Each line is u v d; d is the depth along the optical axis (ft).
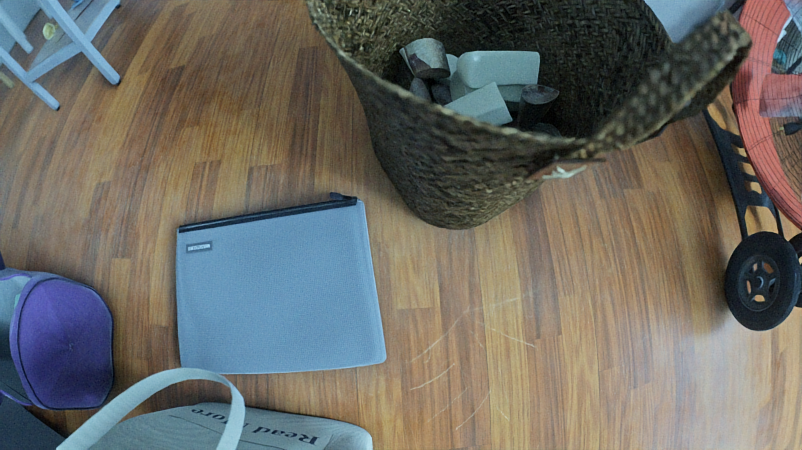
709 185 1.748
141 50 2.305
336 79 2.017
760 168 1.359
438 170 0.987
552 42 1.367
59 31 1.707
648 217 1.661
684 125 1.944
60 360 0.886
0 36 2.753
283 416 1.239
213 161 1.808
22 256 1.536
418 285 1.548
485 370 1.393
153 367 1.350
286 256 1.487
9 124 2.196
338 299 1.417
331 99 1.955
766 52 1.256
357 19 1.212
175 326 1.446
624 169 1.781
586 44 1.205
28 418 0.864
